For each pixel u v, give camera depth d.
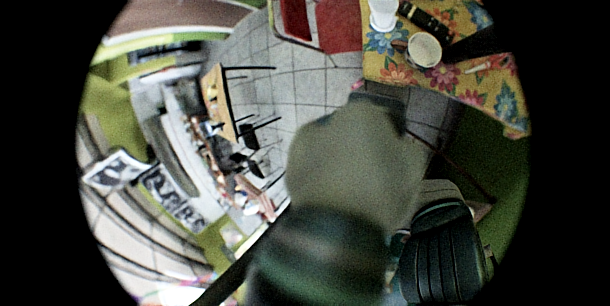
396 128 0.057
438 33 0.095
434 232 0.075
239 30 1.194
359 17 0.343
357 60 0.792
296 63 1.099
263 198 1.651
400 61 0.216
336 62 0.897
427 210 0.103
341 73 0.928
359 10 0.317
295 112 1.431
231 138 1.114
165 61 1.112
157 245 1.109
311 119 1.354
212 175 3.018
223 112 0.969
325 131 0.060
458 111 0.439
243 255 0.186
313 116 1.320
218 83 0.803
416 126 0.750
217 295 0.086
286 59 1.129
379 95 0.660
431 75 0.178
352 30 0.404
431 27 0.098
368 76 0.295
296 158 0.073
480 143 0.226
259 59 1.310
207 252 3.333
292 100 1.369
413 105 0.699
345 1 0.314
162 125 2.427
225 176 3.215
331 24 0.433
